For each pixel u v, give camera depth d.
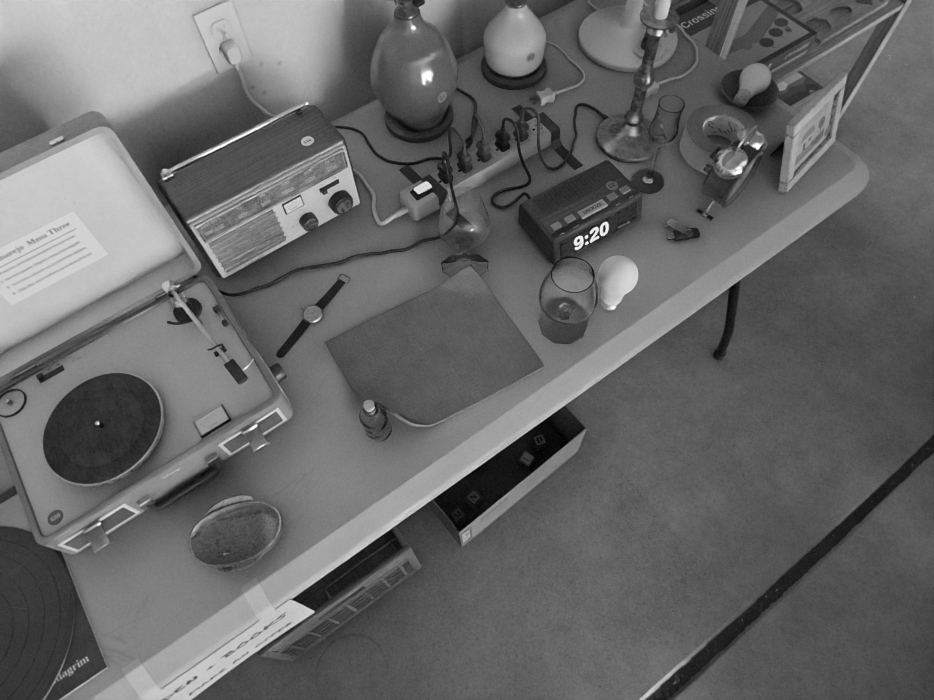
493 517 1.576
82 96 1.016
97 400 0.886
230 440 0.894
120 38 0.987
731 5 1.298
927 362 1.787
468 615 1.514
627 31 1.318
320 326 1.048
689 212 1.135
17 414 0.904
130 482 0.851
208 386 0.915
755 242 1.102
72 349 0.948
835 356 1.805
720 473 1.657
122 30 0.980
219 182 0.986
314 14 1.156
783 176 1.121
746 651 1.456
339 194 1.087
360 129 1.261
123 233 0.948
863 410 1.725
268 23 1.116
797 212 1.130
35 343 0.951
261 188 0.988
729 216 1.128
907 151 2.167
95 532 0.833
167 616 0.842
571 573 1.552
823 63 2.390
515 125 1.099
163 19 1.005
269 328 1.049
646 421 1.732
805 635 1.467
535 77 1.294
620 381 1.791
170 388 0.916
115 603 0.851
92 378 0.903
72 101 1.012
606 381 1.792
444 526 1.616
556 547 1.582
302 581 0.870
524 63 1.249
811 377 1.777
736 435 1.704
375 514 0.903
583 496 1.640
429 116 1.178
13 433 0.890
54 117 1.013
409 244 1.121
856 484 1.630
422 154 1.223
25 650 0.820
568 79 1.311
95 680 0.807
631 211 1.090
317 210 1.096
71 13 0.921
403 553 1.348
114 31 0.974
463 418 0.963
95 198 0.895
